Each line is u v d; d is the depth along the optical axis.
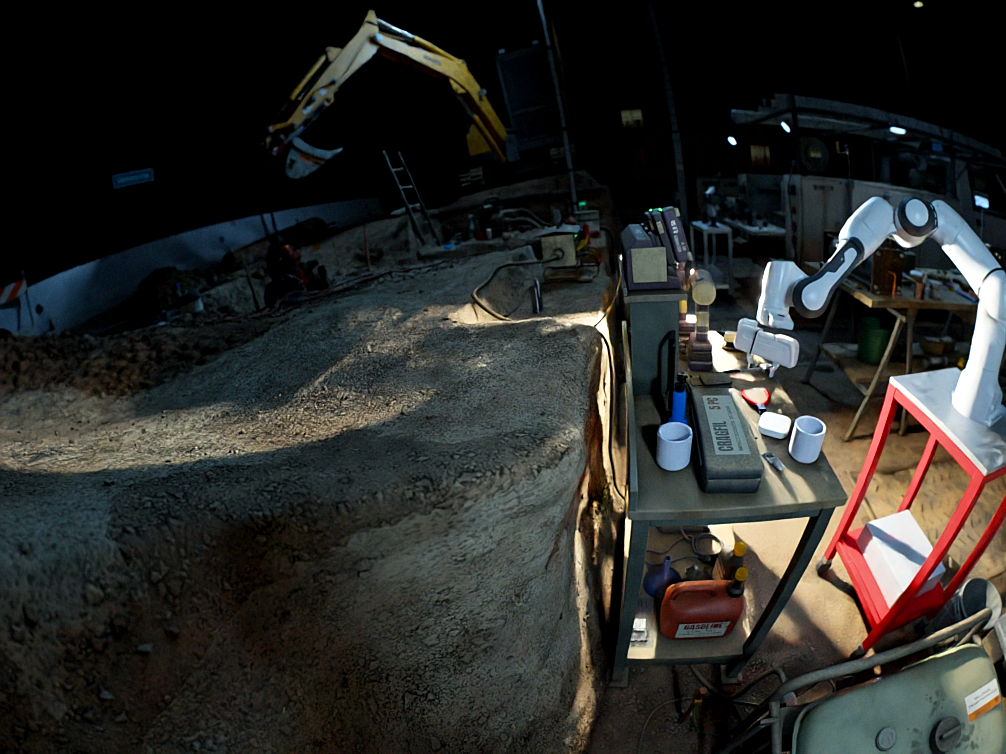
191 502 0.401
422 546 0.555
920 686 0.271
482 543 0.597
